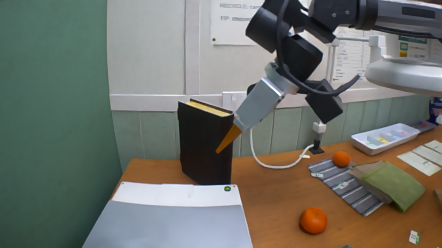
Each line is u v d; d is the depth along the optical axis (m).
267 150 0.551
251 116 0.259
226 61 0.501
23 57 0.185
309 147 0.520
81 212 0.272
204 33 0.485
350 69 0.545
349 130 0.580
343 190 0.333
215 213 0.242
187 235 0.199
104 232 0.182
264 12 0.239
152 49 0.477
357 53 0.540
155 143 0.511
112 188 0.430
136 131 0.500
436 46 0.598
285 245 0.228
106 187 0.398
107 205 0.233
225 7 0.478
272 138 0.546
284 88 0.246
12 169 0.146
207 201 0.280
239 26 0.489
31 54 0.201
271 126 0.540
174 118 0.506
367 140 0.540
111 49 0.465
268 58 0.512
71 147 0.287
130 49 0.471
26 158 0.175
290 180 0.404
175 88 0.498
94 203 0.327
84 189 0.303
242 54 0.503
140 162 0.477
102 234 0.178
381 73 0.225
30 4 0.189
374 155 0.450
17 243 0.112
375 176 0.333
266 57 0.511
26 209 0.149
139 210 0.236
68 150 0.277
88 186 0.320
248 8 0.484
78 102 0.327
